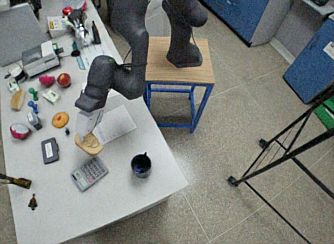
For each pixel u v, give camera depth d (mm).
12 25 905
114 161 842
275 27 2159
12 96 936
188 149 1667
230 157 1651
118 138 892
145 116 950
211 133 1746
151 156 862
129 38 589
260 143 1689
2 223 1275
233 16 2220
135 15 557
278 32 2245
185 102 1878
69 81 981
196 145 1687
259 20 1905
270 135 1767
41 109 938
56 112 934
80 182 771
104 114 942
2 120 894
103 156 849
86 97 639
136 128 919
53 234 679
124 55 2124
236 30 2295
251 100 1938
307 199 1492
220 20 2555
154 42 1222
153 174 827
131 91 667
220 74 2069
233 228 1382
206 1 2532
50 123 905
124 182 804
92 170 800
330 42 1418
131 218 1389
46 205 729
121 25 571
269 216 1426
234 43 2334
